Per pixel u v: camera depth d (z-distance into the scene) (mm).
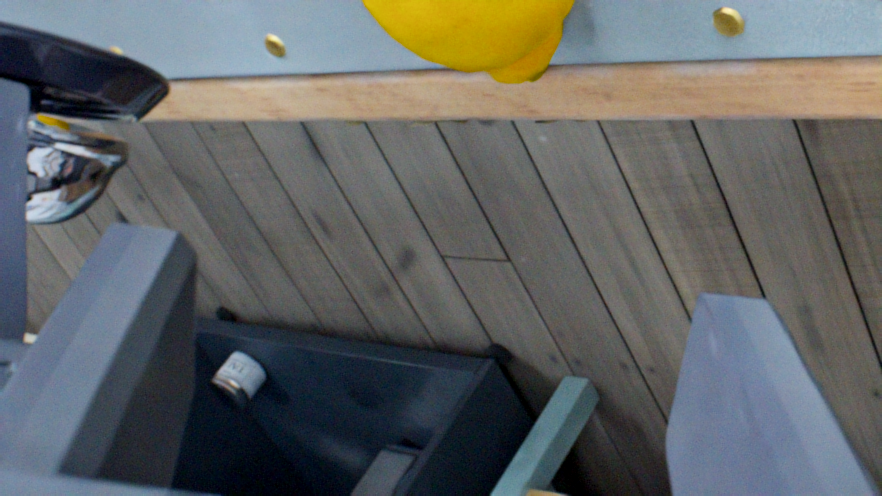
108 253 115
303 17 349
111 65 290
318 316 2379
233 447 2563
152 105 317
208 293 2518
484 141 1843
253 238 2294
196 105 402
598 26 308
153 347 104
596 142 1750
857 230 1664
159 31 382
